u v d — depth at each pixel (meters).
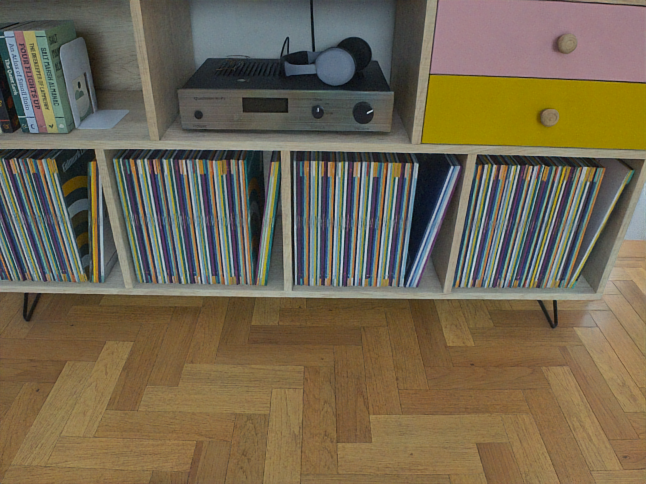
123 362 1.173
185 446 0.986
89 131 1.023
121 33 1.211
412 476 0.939
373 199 1.076
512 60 0.903
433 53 0.897
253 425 1.033
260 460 0.964
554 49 0.891
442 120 0.963
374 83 1.034
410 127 0.998
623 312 1.358
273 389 1.116
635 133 0.974
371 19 1.225
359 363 1.188
